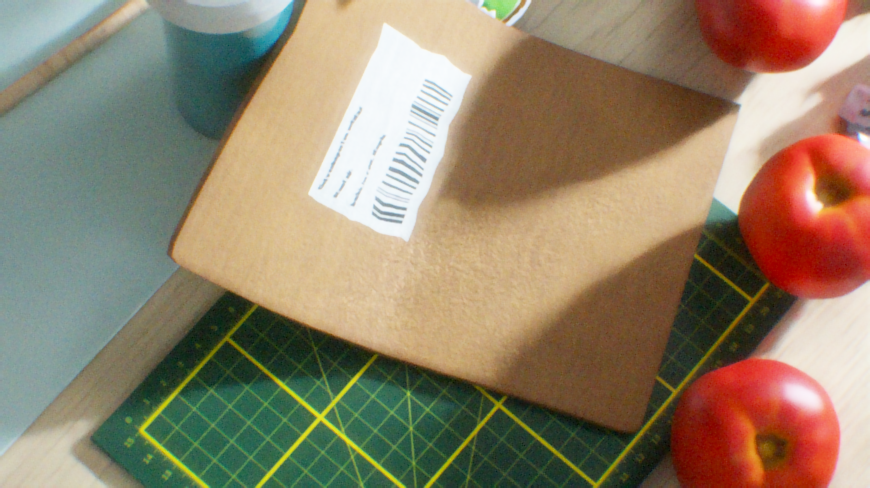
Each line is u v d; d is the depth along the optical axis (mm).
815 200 939
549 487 951
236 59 922
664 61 1016
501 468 954
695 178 991
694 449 909
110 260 980
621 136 997
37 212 986
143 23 1015
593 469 954
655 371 964
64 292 975
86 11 1017
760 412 906
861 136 987
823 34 974
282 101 933
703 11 982
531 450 956
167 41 940
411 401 962
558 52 1005
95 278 977
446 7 983
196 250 927
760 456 910
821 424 912
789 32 966
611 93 1003
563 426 960
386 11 962
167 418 958
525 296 973
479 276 975
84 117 1001
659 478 956
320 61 942
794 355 974
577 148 995
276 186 944
